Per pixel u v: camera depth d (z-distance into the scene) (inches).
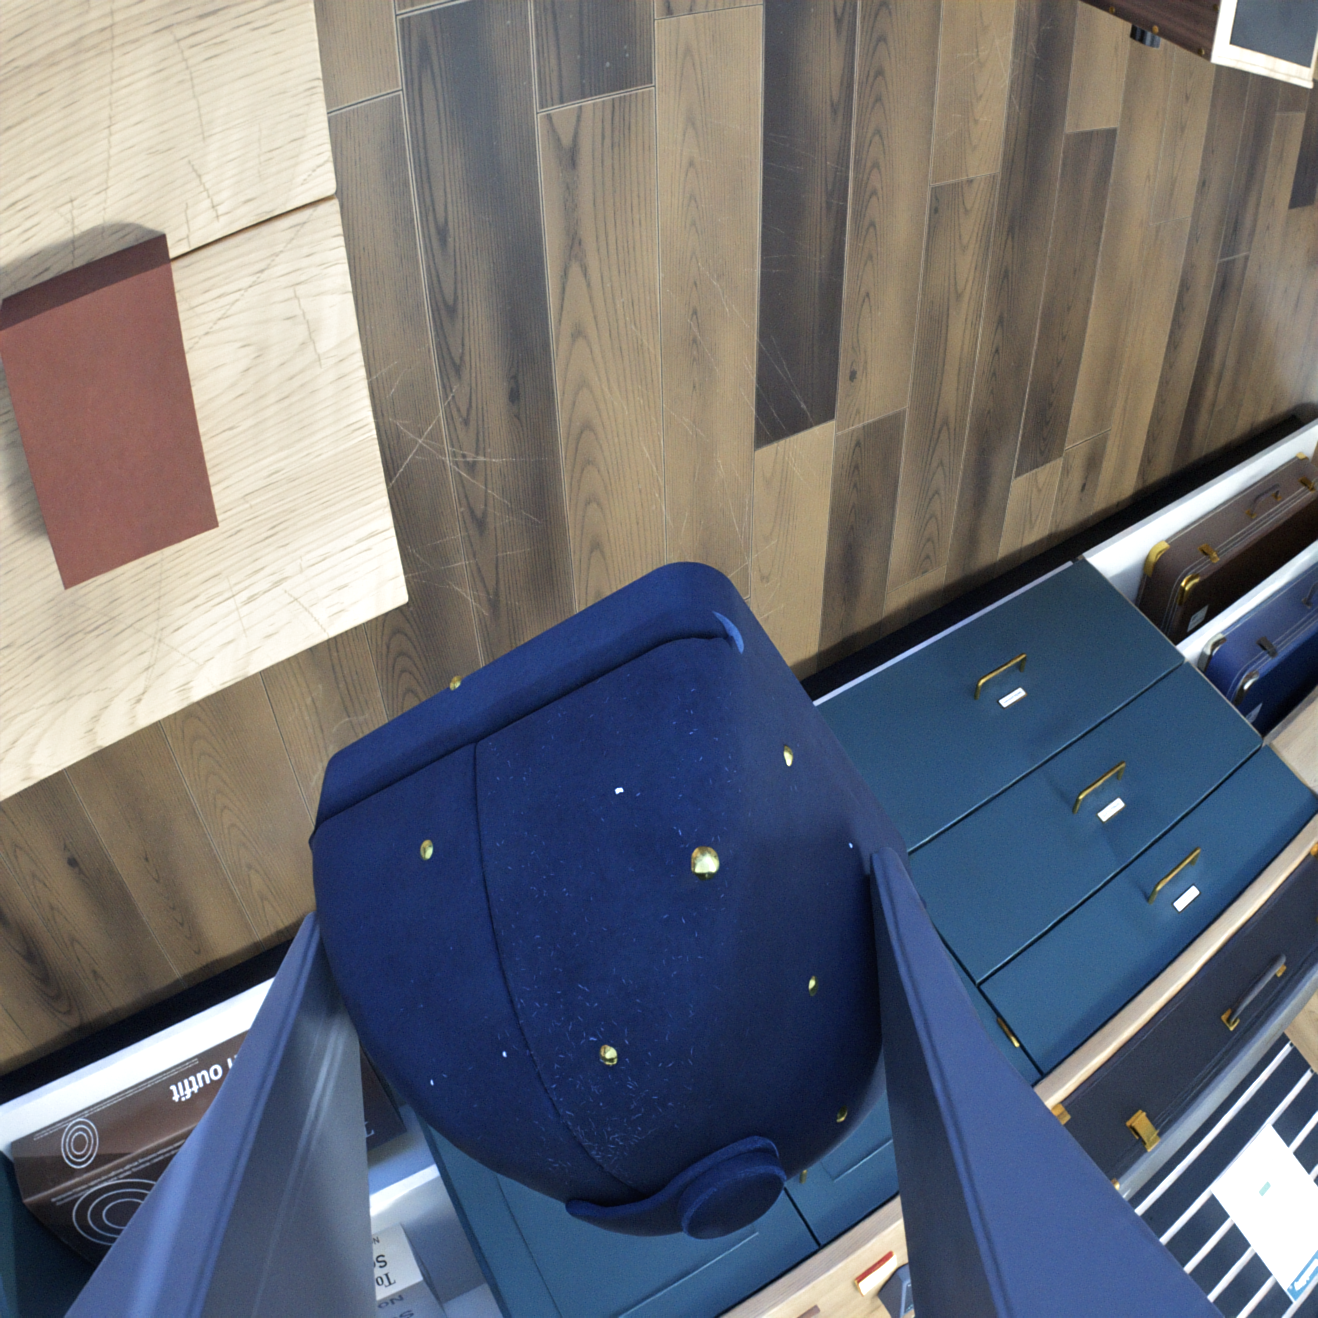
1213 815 65.87
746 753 3.90
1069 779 68.34
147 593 13.08
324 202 11.75
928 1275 3.95
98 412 10.45
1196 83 66.20
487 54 41.13
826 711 72.57
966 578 83.44
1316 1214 63.71
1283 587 85.84
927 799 67.54
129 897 54.15
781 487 66.21
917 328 64.99
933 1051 3.73
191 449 11.45
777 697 4.32
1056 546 88.57
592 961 3.77
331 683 55.09
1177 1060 55.40
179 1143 54.86
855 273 59.72
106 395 10.41
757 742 4.00
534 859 3.94
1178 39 38.61
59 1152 52.25
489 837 4.07
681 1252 48.71
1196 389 89.01
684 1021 3.69
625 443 57.63
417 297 46.04
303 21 10.25
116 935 54.93
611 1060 3.75
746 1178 3.92
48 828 48.42
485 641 59.75
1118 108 63.46
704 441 60.68
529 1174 4.11
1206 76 66.35
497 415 52.10
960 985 3.95
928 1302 3.99
